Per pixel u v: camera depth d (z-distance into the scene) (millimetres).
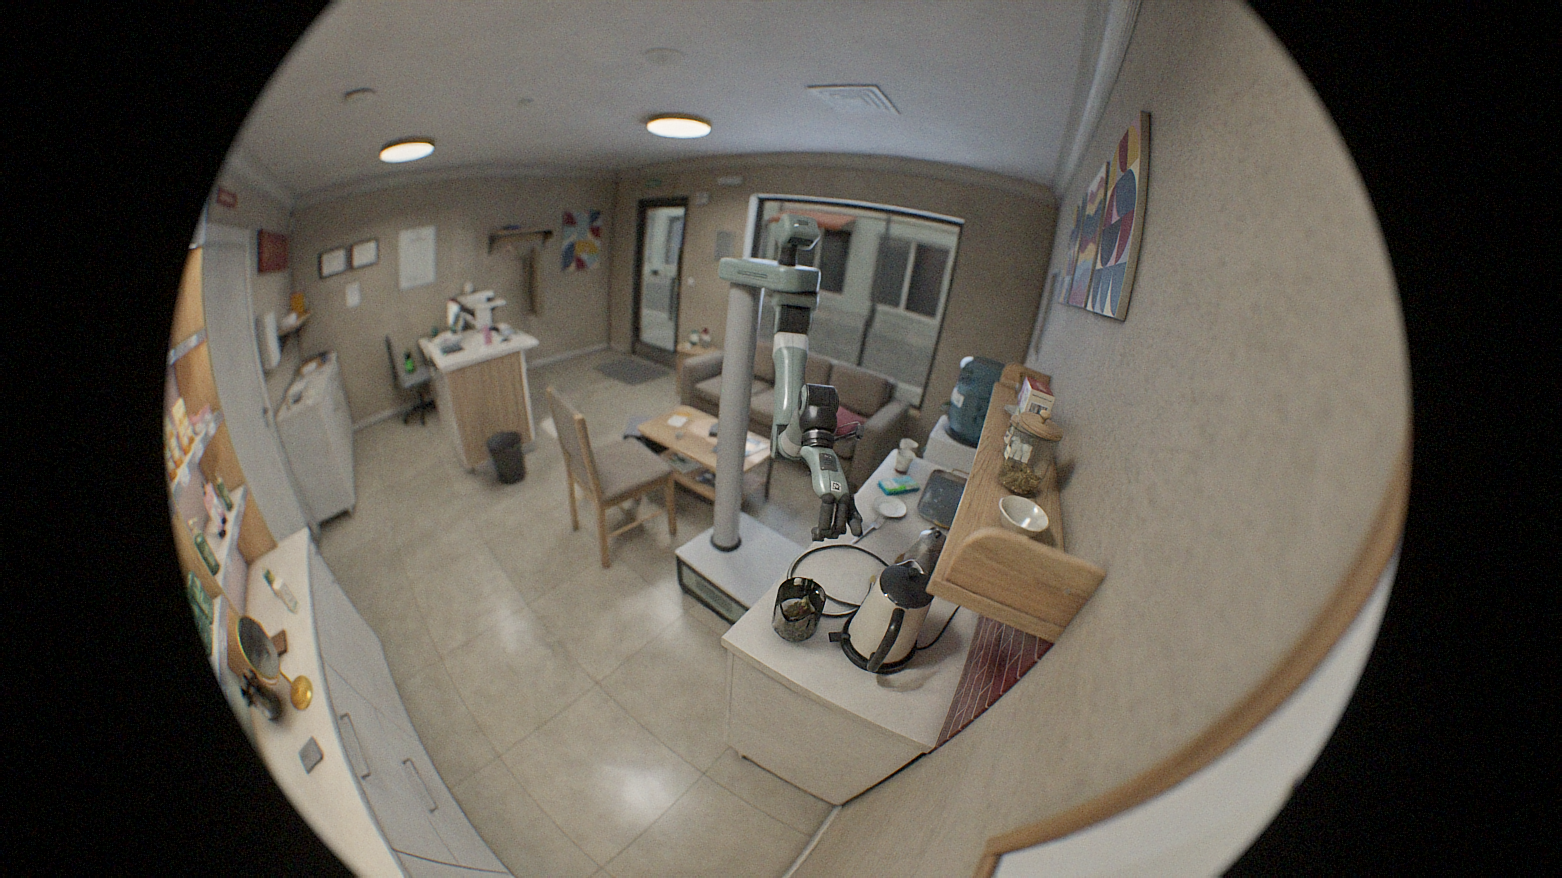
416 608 1239
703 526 2374
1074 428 717
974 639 795
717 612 1721
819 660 752
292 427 973
